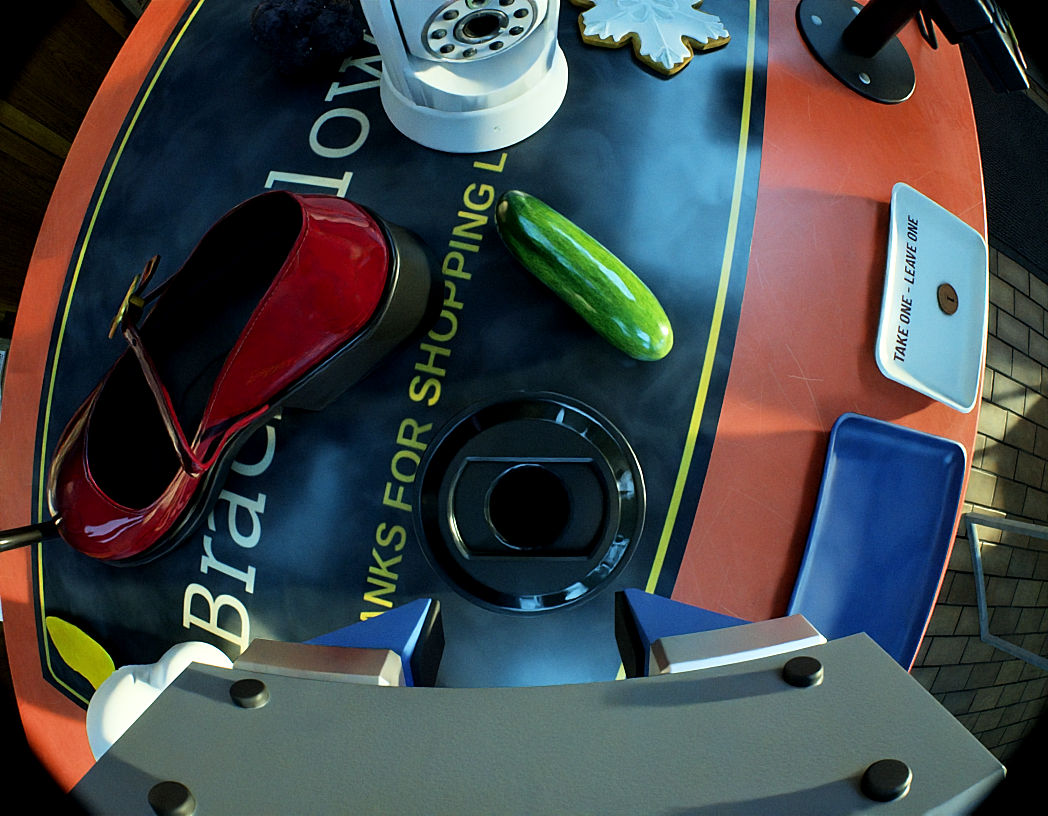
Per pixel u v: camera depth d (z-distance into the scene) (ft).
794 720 0.177
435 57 0.618
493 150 0.844
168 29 0.857
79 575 0.807
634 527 0.684
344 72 0.848
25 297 0.831
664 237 0.842
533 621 0.818
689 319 0.838
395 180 0.841
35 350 0.827
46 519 0.809
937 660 3.809
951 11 0.527
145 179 0.837
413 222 0.838
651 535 0.825
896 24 0.708
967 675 3.803
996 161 3.983
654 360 0.777
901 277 0.842
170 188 0.837
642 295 0.743
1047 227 3.972
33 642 0.800
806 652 0.225
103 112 0.848
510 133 0.815
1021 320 3.943
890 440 0.822
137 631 0.805
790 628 0.272
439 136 0.806
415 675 0.319
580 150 0.846
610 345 0.835
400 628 0.346
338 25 0.751
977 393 0.846
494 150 0.844
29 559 0.809
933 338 0.839
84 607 0.804
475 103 0.722
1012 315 3.942
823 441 0.839
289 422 0.825
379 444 0.825
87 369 0.823
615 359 0.834
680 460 0.830
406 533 0.821
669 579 0.823
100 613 0.805
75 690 0.794
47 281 0.833
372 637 0.328
